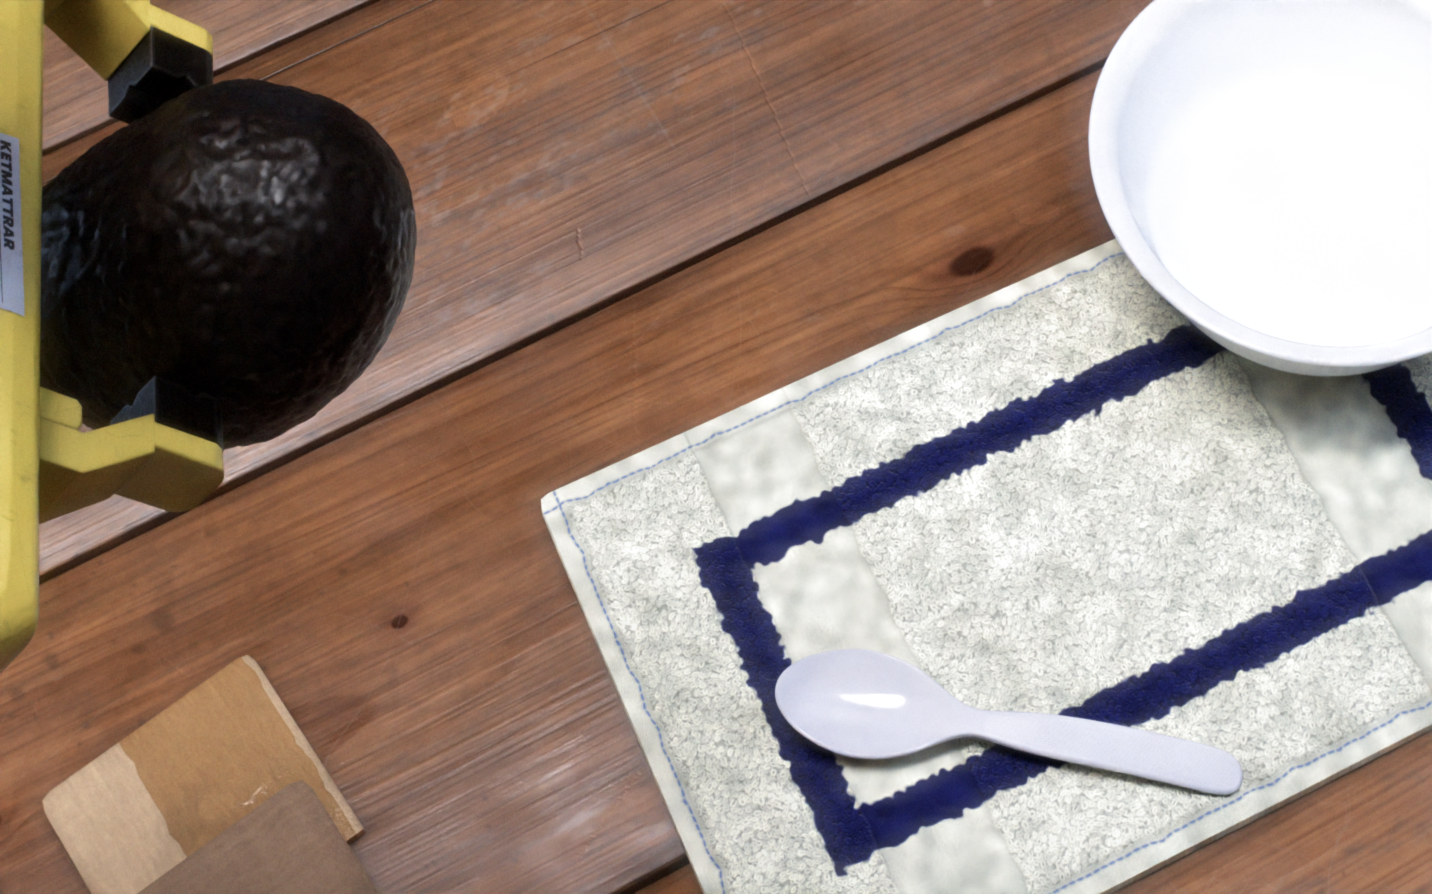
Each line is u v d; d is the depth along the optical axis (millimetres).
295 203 545
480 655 910
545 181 1010
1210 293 950
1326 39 983
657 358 967
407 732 897
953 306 971
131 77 582
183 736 897
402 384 967
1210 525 914
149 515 946
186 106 559
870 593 909
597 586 916
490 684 905
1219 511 917
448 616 919
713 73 1031
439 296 986
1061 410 941
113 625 924
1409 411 933
